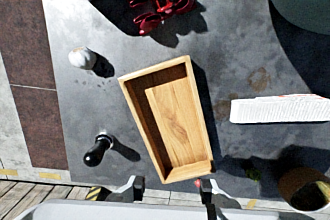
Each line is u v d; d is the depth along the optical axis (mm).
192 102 365
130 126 403
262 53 333
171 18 307
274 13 304
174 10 274
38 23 1062
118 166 455
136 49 331
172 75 341
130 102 322
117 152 435
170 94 358
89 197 1518
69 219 94
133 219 94
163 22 310
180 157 427
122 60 339
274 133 409
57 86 363
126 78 303
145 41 325
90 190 1590
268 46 327
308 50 330
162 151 420
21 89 1243
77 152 436
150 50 331
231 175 467
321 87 361
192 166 427
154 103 366
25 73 1194
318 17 194
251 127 403
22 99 1276
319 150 430
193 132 397
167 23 311
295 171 413
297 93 367
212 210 100
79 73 350
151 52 333
